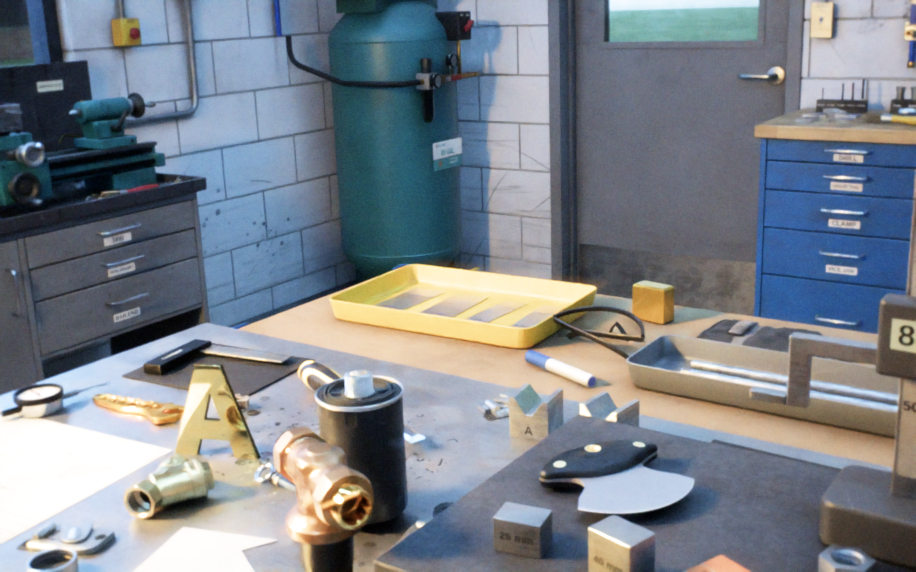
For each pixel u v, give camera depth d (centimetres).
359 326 156.6
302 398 123.4
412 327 151.9
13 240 265.5
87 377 133.3
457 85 448.5
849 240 315.6
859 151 304.5
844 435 112.2
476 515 76.3
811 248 322.9
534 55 423.3
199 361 136.8
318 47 431.1
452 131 412.4
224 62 389.8
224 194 397.5
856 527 68.4
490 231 456.3
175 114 369.8
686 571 64.2
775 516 74.5
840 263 318.8
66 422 118.9
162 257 305.8
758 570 67.7
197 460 98.5
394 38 388.9
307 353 139.2
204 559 87.8
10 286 266.2
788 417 117.4
